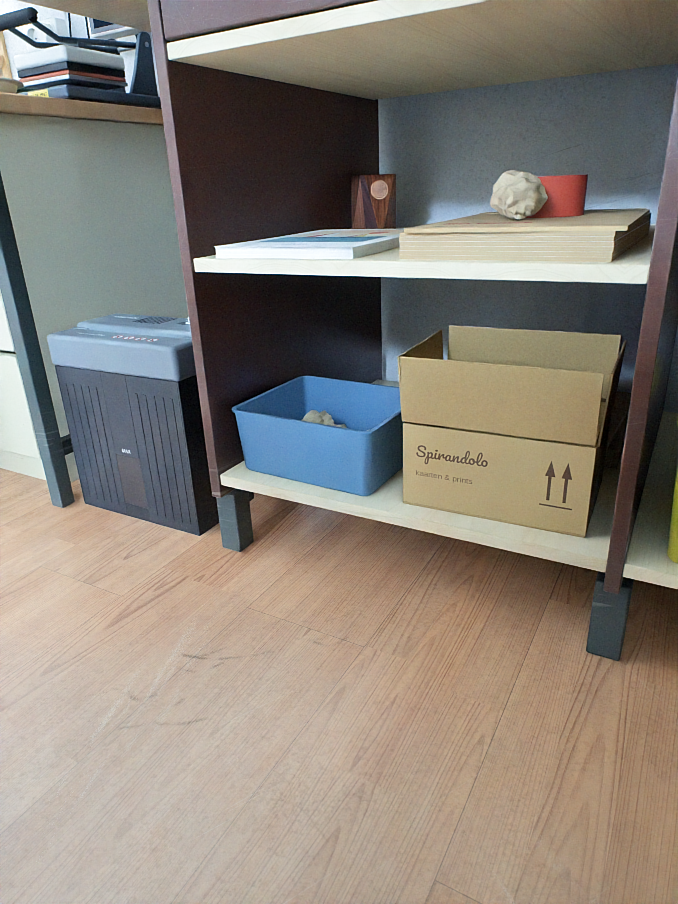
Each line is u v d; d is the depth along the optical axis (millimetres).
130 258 1407
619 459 987
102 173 1309
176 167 827
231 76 884
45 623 912
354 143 1203
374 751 680
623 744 674
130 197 1381
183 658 830
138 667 818
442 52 818
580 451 740
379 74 957
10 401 1269
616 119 1095
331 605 921
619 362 768
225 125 889
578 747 673
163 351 999
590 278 634
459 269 696
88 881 564
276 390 1059
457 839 585
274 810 620
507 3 604
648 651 803
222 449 997
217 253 867
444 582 961
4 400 1278
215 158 882
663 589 921
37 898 552
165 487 1122
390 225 1187
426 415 812
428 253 729
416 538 1084
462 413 787
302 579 986
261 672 799
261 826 605
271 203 1008
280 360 1099
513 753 669
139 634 879
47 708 759
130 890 555
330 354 1248
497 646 824
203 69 836
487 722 709
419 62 878
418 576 979
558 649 814
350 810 617
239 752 687
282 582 980
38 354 1150
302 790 640
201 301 902
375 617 891
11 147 1135
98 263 1335
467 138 1225
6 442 1330
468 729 701
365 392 1066
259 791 641
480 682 766
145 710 749
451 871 558
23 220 1176
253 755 682
